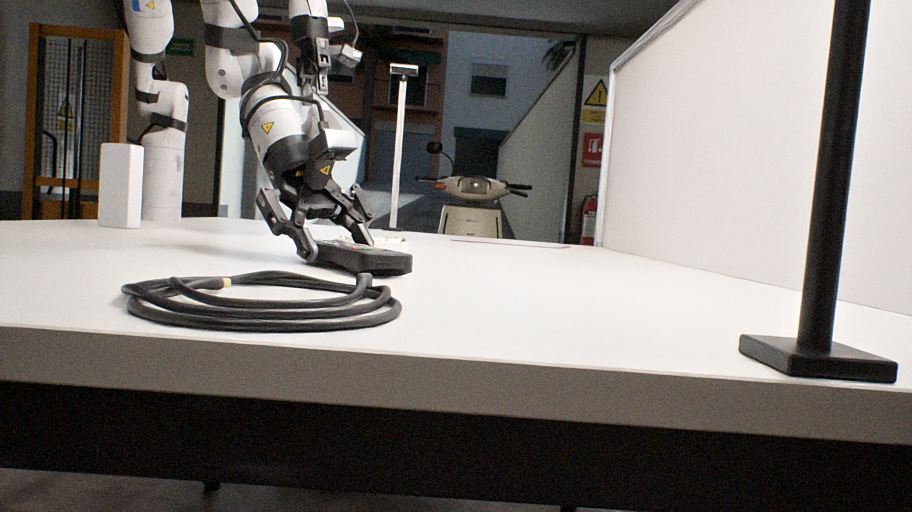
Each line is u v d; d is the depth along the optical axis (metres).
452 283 0.657
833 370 0.337
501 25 5.378
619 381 0.325
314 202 0.765
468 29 5.570
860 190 0.793
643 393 0.326
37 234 0.857
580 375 0.325
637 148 1.782
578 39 5.572
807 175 0.915
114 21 5.250
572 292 0.662
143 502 1.990
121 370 0.320
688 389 0.326
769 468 0.340
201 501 2.026
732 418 0.327
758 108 1.080
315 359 0.321
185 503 2.005
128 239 0.894
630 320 0.495
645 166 1.694
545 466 0.337
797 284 0.919
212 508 1.986
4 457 0.332
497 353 0.337
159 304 0.372
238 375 0.321
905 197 0.714
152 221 1.460
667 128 1.540
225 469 0.334
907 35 0.731
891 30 0.759
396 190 2.064
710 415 0.327
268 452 0.334
